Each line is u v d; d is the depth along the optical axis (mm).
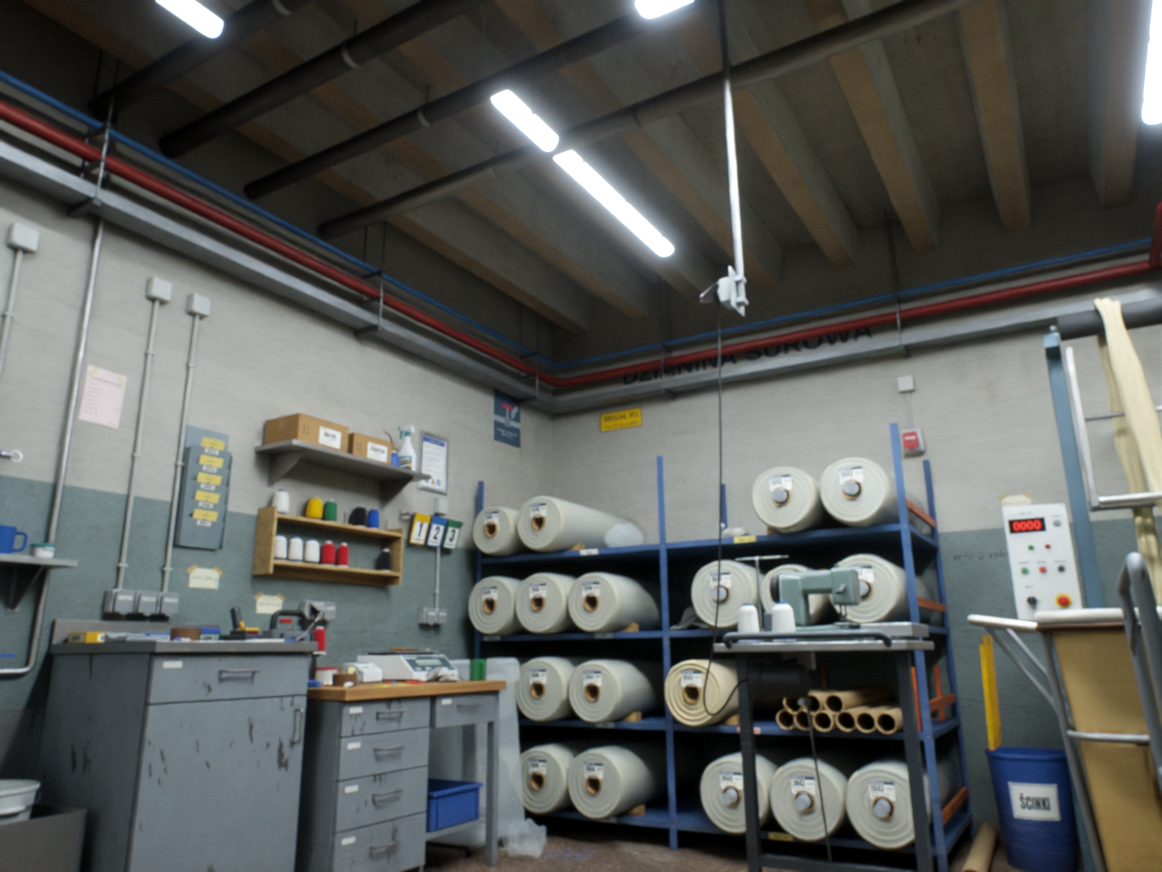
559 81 3693
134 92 3113
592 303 5941
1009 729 4077
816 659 4617
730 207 4497
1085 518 3341
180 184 3544
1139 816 2018
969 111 3933
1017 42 3488
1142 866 2002
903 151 3884
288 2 2692
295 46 3161
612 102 3456
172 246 3403
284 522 3748
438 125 3853
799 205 4290
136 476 3192
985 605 4247
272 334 3855
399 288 4674
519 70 3053
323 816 2969
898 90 3764
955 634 4289
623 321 5773
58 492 2909
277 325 3887
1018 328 4382
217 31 2833
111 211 3131
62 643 2803
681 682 3920
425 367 4772
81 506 2998
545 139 3443
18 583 2765
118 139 3211
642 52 3521
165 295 3363
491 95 3156
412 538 4395
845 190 4596
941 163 4351
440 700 3490
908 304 4783
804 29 3401
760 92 3539
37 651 2778
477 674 3804
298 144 3743
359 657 3901
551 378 5699
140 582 3146
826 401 4907
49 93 3111
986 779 4080
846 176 4460
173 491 3315
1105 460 4115
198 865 2582
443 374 4906
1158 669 1296
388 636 4219
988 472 4375
